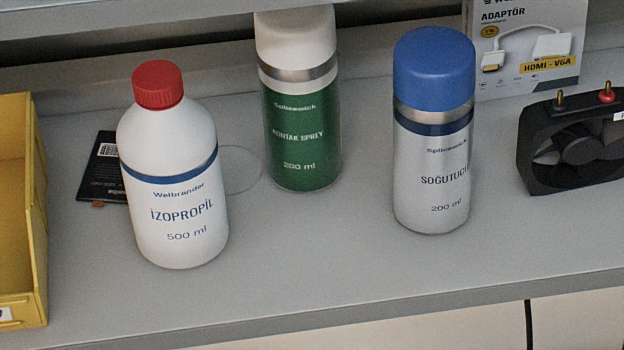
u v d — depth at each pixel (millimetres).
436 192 1062
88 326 1040
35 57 1213
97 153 1153
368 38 1209
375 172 1145
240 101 1198
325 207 1119
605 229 1105
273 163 1114
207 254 1072
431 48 998
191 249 1059
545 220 1111
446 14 1261
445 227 1092
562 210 1118
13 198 1119
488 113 1190
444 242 1096
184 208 1027
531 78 1194
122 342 1035
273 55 1027
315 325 1061
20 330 1038
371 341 1507
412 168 1049
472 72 1000
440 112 1009
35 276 1018
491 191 1131
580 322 1550
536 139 1080
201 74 1184
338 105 1087
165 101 975
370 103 1197
